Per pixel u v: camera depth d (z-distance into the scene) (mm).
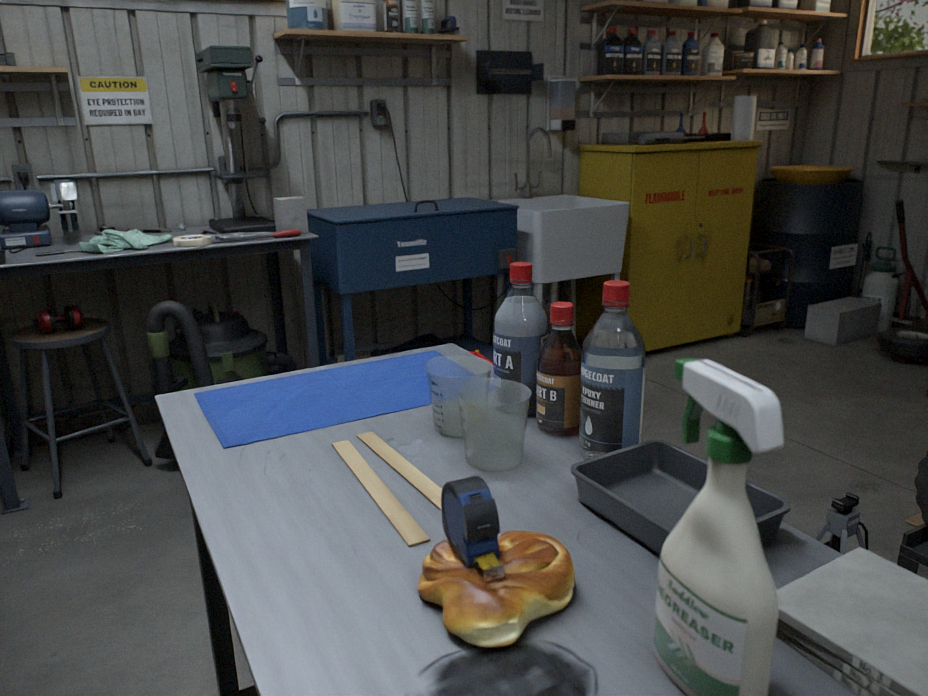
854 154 4413
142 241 2480
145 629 1871
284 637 660
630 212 3599
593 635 653
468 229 3046
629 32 3649
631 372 926
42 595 2017
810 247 4213
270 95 3067
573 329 3979
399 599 709
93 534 2315
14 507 2473
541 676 606
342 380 1316
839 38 4381
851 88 4365
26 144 2701
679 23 3980
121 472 2730
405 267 2951
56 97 2658
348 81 3203
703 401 537
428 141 3460
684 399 3313
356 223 2804
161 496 2545
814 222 4168
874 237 4384
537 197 3786
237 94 2682
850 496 1915
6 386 2850
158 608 1951
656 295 3810
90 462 2818
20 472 2748
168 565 2142
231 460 1012
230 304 3223
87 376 3007
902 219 3410
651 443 936
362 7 2987
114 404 3055
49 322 2510
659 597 602
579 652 633
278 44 3031
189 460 1015
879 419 3050
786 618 625
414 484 926
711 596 537
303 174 3221
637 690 590
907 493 2454
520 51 3560
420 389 1263
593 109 3831
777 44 4372
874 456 2723
